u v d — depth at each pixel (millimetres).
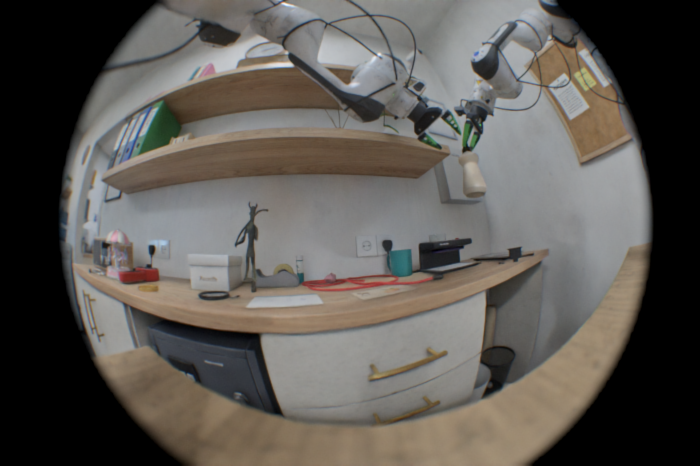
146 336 184
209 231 579
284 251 645
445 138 963
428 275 544
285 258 642
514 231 735
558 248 463
